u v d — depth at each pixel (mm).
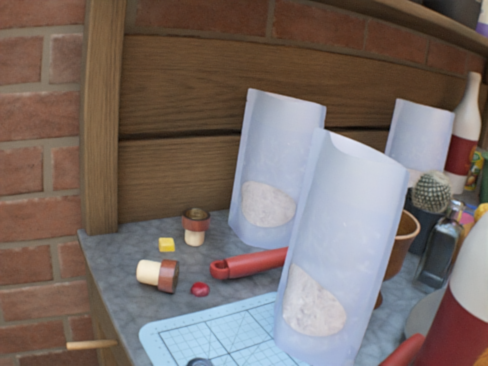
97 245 499
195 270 480
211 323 390
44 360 608
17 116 463
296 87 633
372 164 279
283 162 506
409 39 787
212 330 380
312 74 640
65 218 549
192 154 581
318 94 661
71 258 576
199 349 352
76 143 524
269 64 592
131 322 376
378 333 395
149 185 563
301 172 510
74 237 570
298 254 350
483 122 1023
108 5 422
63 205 541
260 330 387
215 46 537
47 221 535
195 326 382
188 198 605
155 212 584
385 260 288
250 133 539
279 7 602
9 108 454
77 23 463
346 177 290
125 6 434
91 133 470
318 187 323
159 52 501
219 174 618
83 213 523
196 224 510
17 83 451
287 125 490
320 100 668
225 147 606
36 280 555
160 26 523
